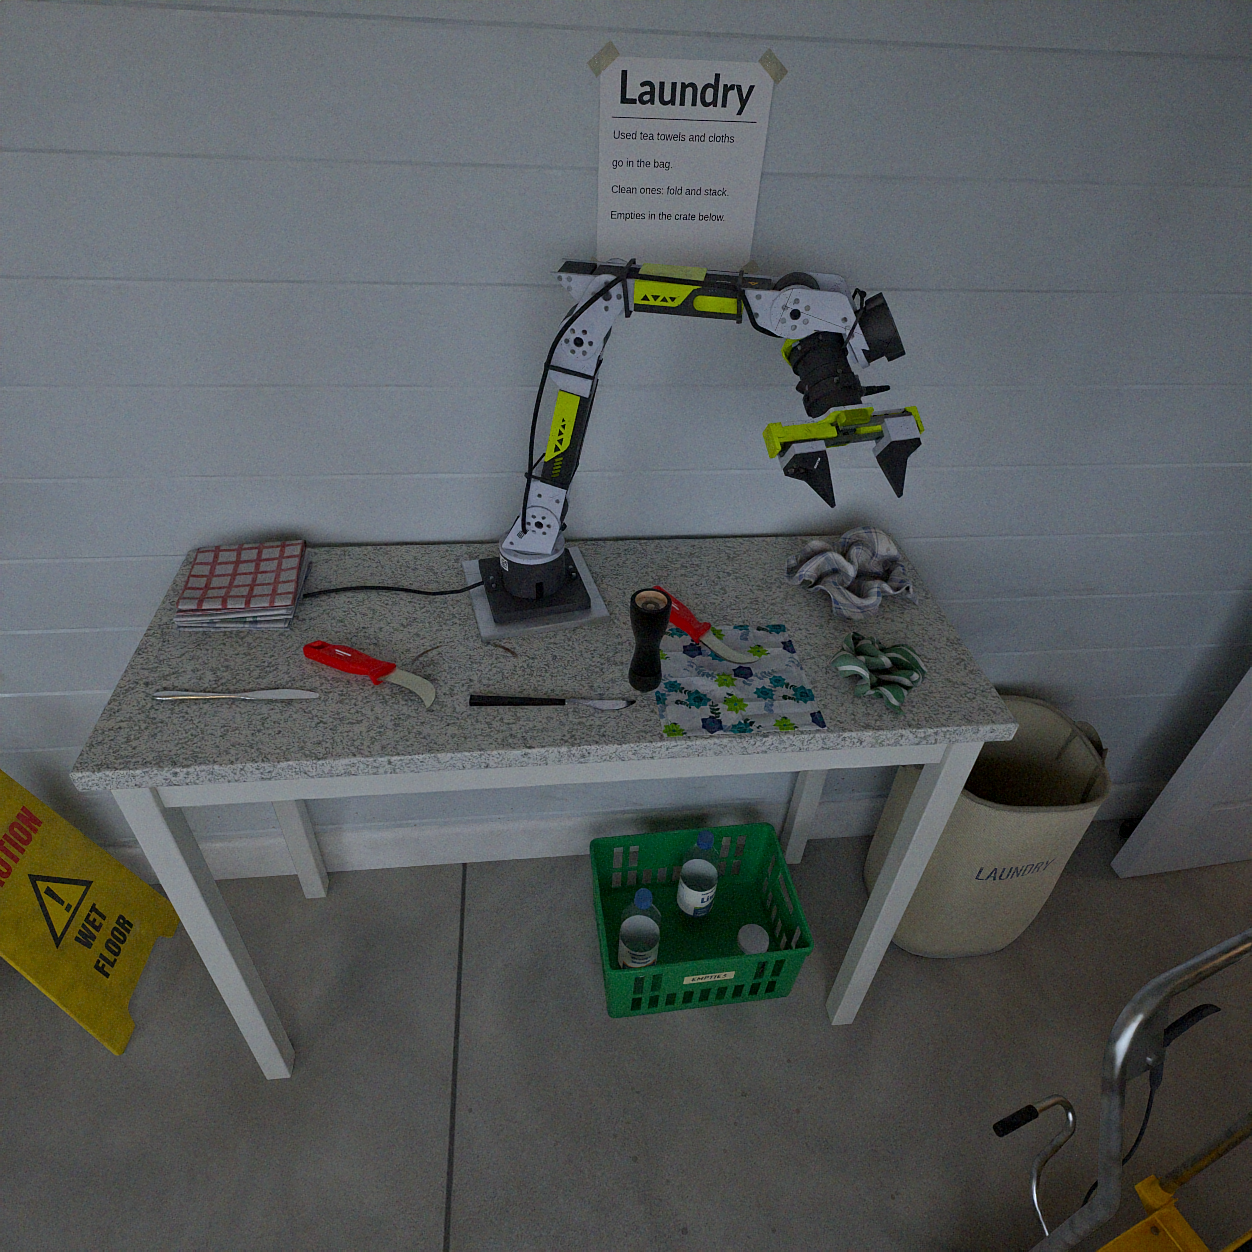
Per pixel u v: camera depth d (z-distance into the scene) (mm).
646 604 996
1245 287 1226
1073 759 1617
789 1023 1629
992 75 1014
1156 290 1213
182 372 1131
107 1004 1512
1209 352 1288
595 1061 1556
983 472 1383
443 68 947
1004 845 1490
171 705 1021
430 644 1133
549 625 1160
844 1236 1360
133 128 951
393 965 1685
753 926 1667
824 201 1084
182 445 1197
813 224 1100
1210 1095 1562
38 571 1302
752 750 1036
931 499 1406
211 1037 1559
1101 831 2037
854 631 1199
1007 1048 1612
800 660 1143
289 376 1151
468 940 1735
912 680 1093
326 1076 1514
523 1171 1410
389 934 1737
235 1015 1347
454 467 1267
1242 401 1351
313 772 972
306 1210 1354
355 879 1836
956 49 994
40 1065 1508
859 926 1466
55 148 955
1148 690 1791
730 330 1179
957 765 1141
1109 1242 1247
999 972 1734
